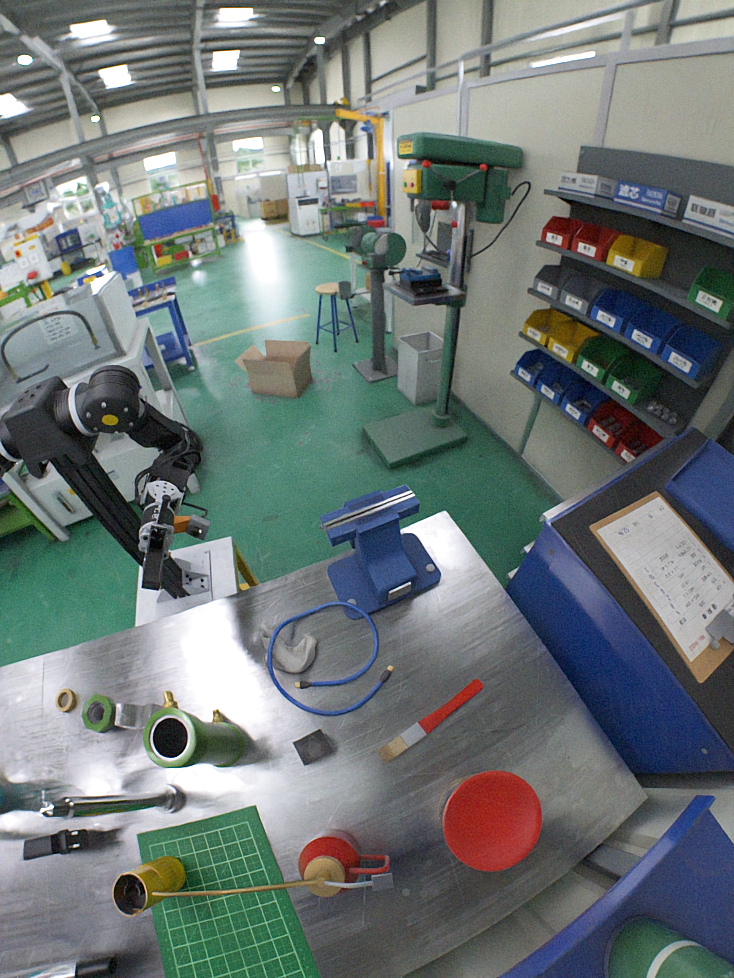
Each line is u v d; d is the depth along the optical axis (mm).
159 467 591
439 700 509
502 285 1637
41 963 186
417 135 957
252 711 503
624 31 2579
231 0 5685
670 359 836
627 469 684
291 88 13090
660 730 372
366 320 3564
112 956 196
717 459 630
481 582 657
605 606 464
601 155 837
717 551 471
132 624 1390
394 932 263
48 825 320
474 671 538
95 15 4686
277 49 9337
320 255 6141
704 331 807
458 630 593
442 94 1286
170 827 355
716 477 591
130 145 9018
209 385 2805
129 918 251
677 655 367
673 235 766
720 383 820
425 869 324
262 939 253
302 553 1660
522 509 1774
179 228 6105
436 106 1373
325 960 238
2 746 393
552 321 1410
